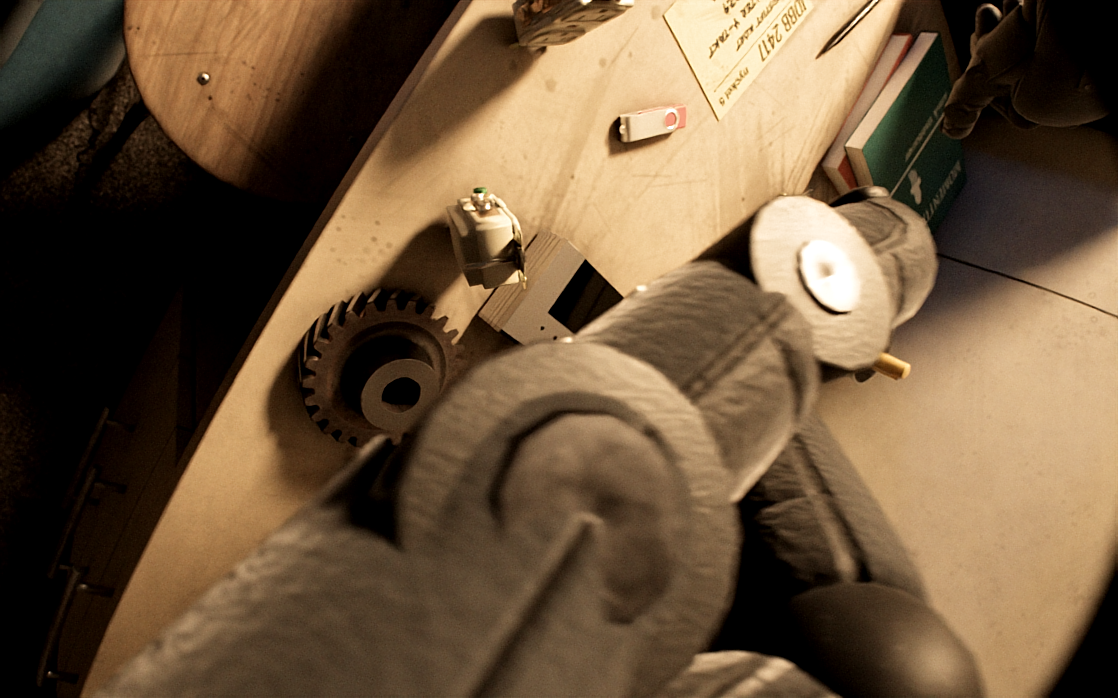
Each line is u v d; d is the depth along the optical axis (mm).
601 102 385
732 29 416
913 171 567
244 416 342
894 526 584
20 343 830
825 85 500
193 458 335
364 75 538
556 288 383
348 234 332
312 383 334
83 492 540
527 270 385
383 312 340
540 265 378
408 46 547
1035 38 189
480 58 330
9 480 891
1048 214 581
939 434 588
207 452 338
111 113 784
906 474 597
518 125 360
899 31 529
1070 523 463
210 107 478
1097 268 522
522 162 373
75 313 864
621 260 454
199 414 536
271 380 343
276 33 482
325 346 329
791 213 51
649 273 477
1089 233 539
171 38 439
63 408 906
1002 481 525
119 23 637
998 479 529
